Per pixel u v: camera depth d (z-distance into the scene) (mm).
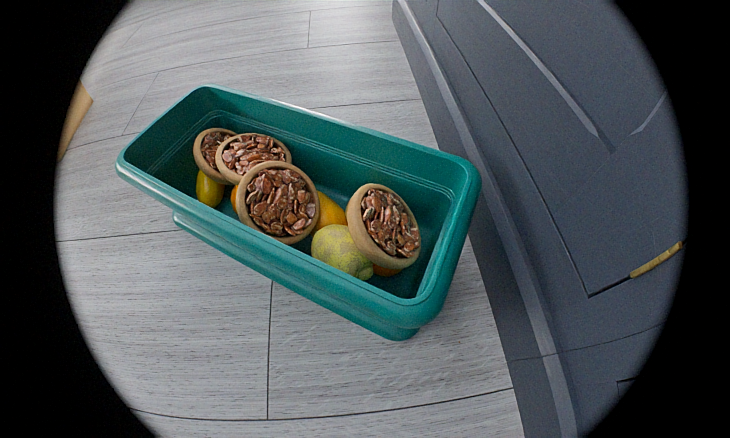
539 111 277
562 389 249
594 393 215
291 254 275
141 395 330
